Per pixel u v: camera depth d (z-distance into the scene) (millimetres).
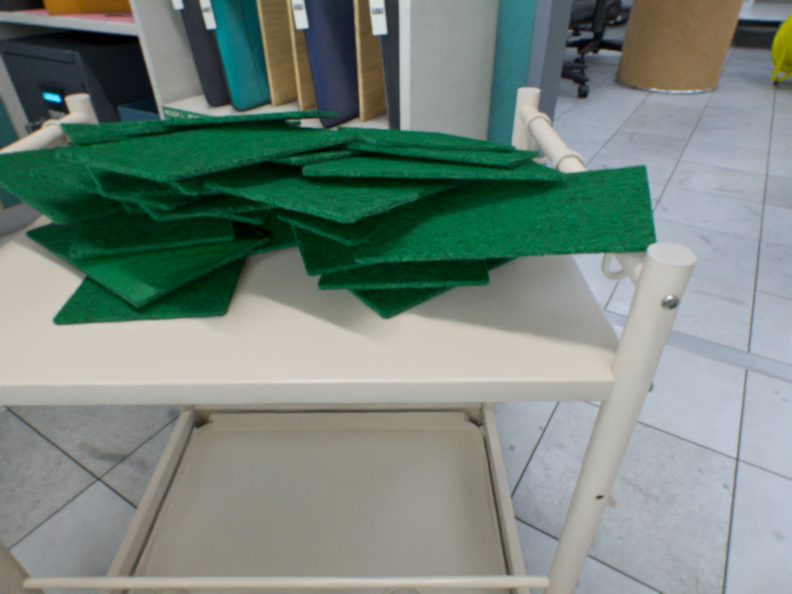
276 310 395
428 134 549
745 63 3554
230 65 990
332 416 890
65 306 395
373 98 978
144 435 932
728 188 1802
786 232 1529
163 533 751
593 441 366
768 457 872
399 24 787
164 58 1081
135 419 964
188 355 353
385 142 419
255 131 451
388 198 356
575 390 333
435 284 375
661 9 2728
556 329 370
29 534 779
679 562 728
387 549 726
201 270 415
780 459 868
